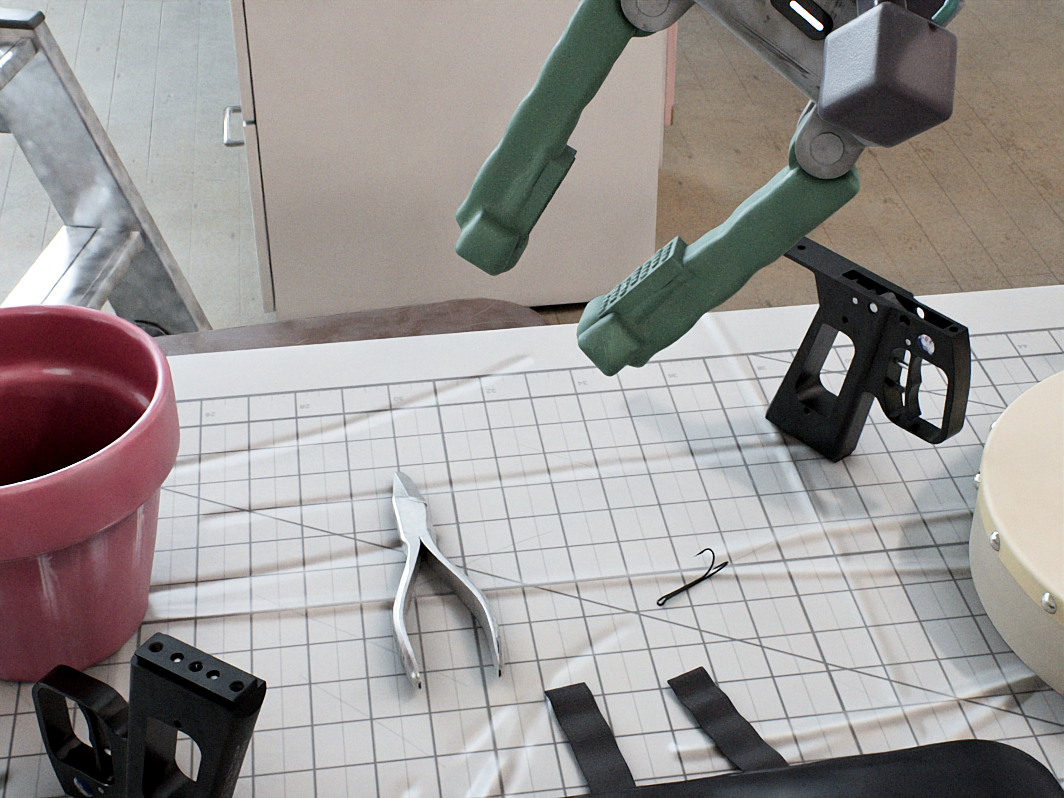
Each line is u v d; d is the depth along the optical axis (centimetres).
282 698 76.2
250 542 84.9
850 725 74.7
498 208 51.1
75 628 75.2
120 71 354.0
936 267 289.1
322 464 90.1
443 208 263.4
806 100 341.8
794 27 46.5
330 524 86.1
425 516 84.9
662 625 80.0
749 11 46.5
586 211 267.2
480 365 97.6
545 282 273.4
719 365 97.5
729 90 345.7
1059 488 80.1
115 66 356.0
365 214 262.0
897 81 39.7
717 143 326.6
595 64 49.2
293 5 242.0
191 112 338.2
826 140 48.6
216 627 79.9
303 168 256.3
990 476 80.8
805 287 284.0
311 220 261.3
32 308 78.8
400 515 85.0
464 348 99.0
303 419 93.4
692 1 47.9
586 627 79.9
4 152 324.4
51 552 71.3
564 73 49.4
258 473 89.5
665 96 307.1
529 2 246.7
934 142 326.7
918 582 82.4
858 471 89.5
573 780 72.2
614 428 92.6
